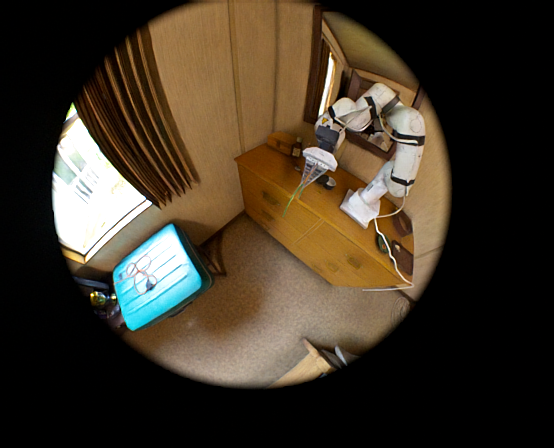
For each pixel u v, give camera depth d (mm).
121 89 153
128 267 362
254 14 177
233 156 776
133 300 250
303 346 400
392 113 132
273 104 732
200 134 516
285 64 468
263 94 617
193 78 318
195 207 772
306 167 359
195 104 404
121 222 401
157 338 350
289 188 541
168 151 389
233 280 902
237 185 1004
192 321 588
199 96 391
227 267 987
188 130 458
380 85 118
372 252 288
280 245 1121
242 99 549
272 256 1050
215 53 285
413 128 82
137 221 460
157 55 160
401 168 148
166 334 419
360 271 389
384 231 330
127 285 293
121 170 292
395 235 299
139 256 422
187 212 736
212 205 902
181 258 453
